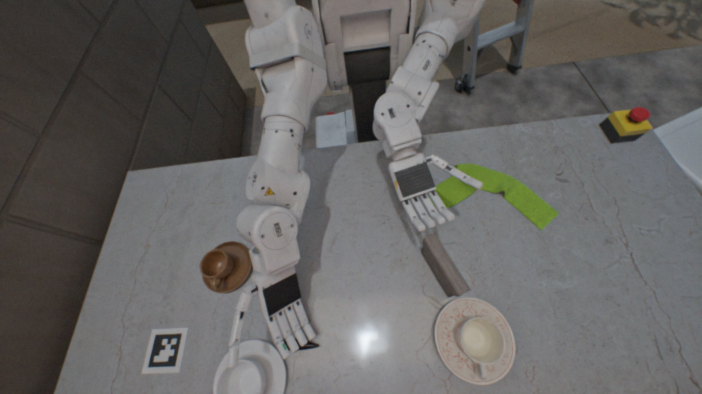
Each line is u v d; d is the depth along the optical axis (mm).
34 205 605
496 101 1766
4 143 565
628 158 682
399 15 554
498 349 479
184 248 677
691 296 535
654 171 661
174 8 1230
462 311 553
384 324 562
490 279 584
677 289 543
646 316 527
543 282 572
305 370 538
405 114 513
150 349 578
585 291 557
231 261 610
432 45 551
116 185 822
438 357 528
